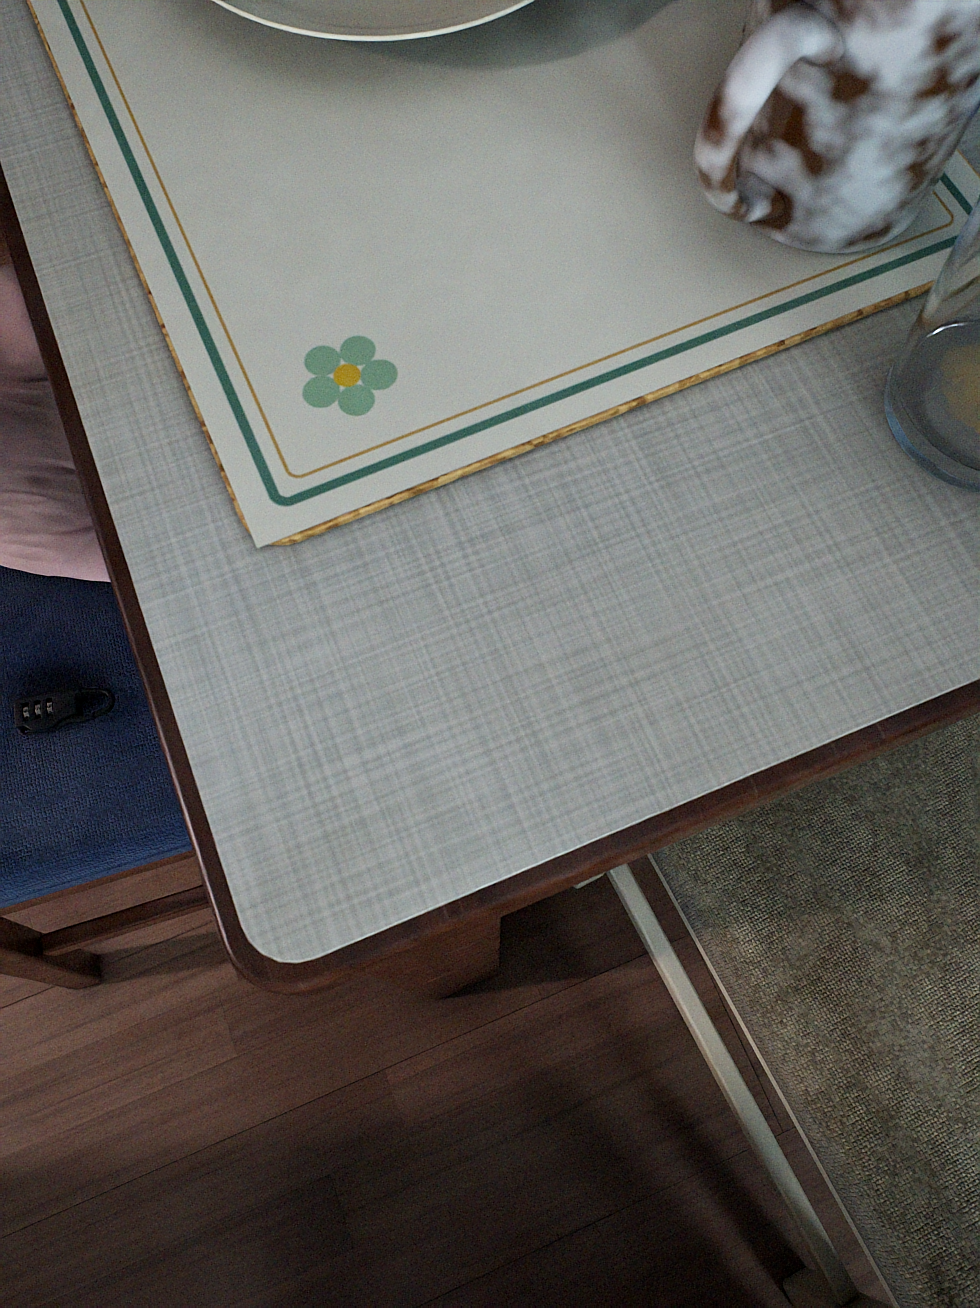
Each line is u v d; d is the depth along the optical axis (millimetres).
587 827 284
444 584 310
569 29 387
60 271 352
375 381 331
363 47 384
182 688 299
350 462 321
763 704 296
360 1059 949
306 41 385
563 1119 931
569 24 388
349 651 302
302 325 339
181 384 336
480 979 928
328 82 378
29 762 573
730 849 557
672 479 323
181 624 306
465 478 323
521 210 356
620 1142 924
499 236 352
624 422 330
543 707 296
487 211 356
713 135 284
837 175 314
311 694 298
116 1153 921
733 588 309
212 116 372
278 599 308
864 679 299
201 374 332
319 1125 929
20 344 643
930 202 357
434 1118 931
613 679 299
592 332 338
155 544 315
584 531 316
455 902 277
